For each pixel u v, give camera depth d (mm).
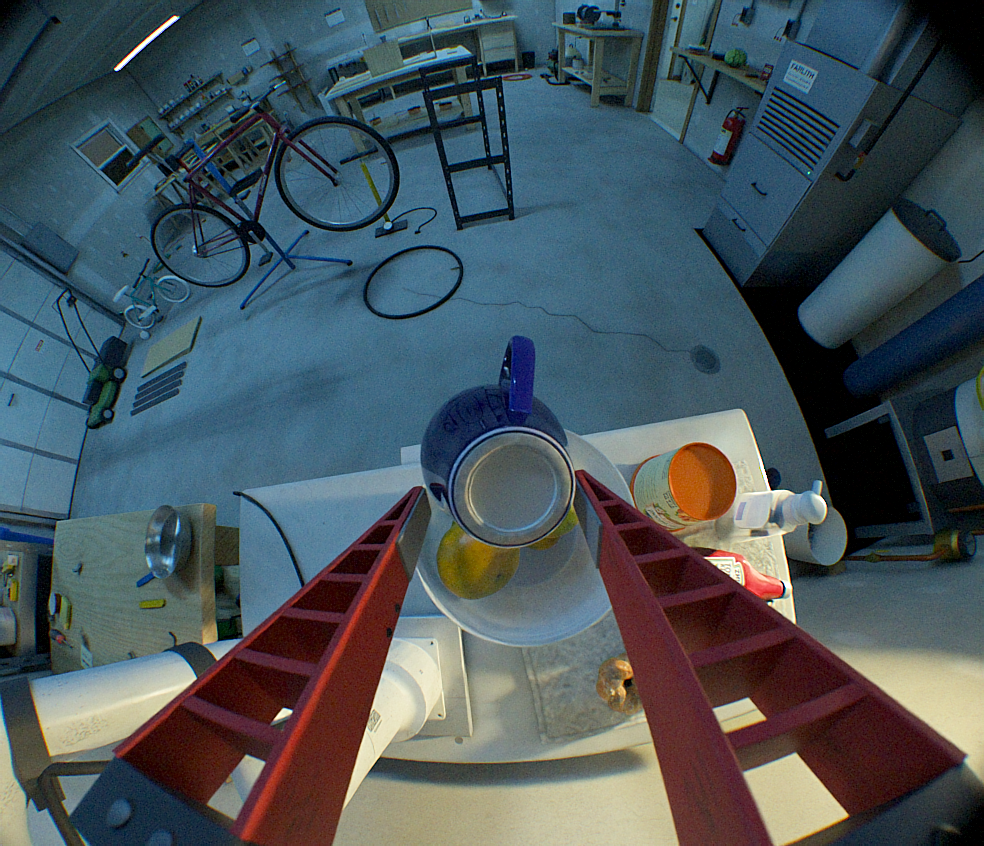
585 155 1971
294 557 474
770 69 693
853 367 1004
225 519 1521
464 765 435
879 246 618
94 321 2383
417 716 294
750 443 393
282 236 2347
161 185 2881
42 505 1715
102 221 2273
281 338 1852
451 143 2378
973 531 332
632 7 1337
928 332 554
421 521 107
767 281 1285
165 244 3390
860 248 722
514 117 2428
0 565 544
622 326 1418
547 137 2161
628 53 1801
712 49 1028
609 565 70
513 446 84
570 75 2675
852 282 813
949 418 452
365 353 1652
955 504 455
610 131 2085
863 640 364
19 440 1542
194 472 1680
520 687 361
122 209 2522
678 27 1815
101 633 459
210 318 2184
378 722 235
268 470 1552
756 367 1218
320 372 1679
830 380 1101
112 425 2162
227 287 2283
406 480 482
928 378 681
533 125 2295
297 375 1712
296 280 2033
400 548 84
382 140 1096
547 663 362
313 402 1623
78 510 1969
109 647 443
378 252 1930
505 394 109
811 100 479
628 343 1385
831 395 1080
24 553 510
